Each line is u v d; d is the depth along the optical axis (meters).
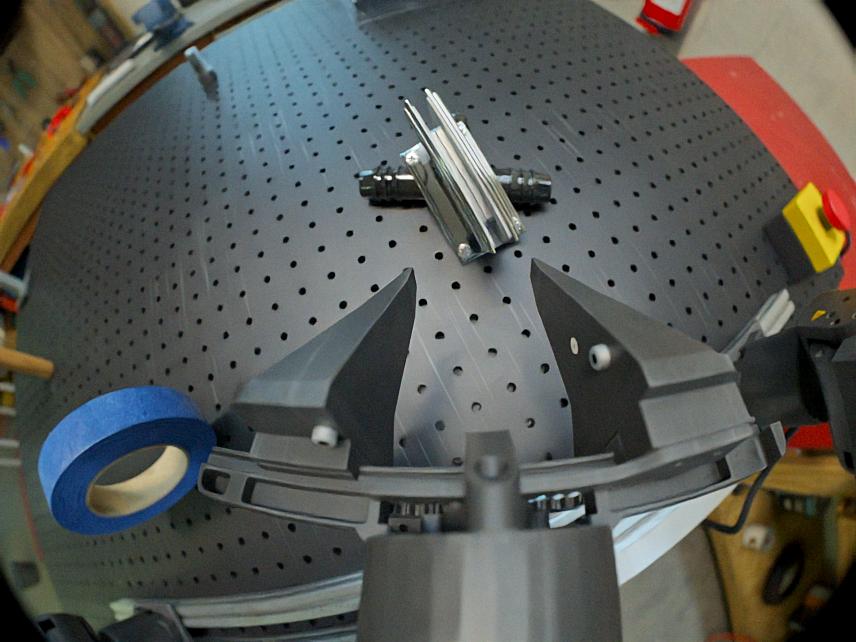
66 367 0.244
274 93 0.317
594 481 0.054
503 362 0.198
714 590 0.654
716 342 0.180
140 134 0.359
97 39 0.623
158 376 0.223
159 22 0.466
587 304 0.082
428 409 0.195
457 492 0.058
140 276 0.260
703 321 0.187
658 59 0.282
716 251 0.200
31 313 0.291
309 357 0.076
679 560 0.753
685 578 0.716
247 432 0.202
